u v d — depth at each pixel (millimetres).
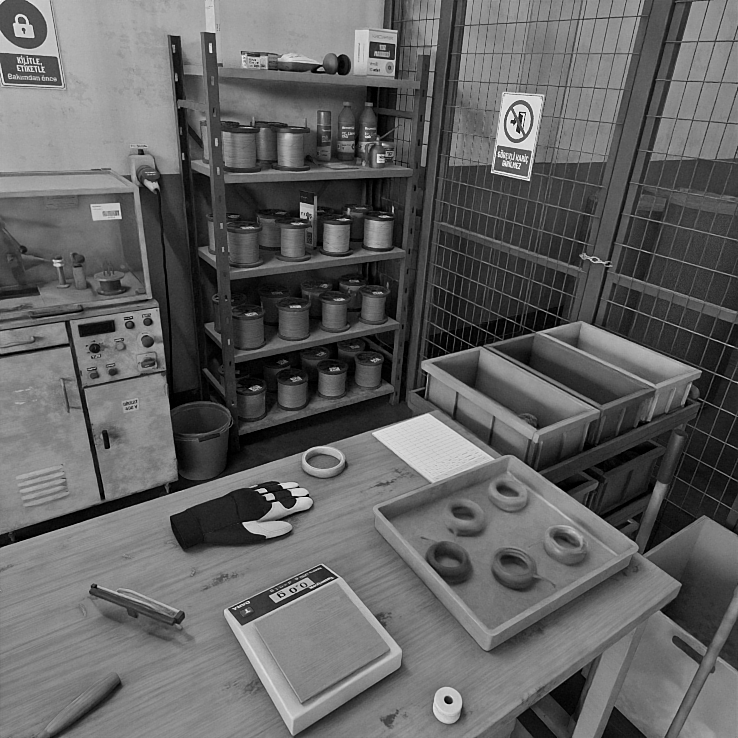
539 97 2075
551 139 3637
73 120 2175
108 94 2204
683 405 1645
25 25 1982
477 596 904
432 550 951
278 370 2930
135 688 740
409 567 954
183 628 824
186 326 2772
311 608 809
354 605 819
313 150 2767
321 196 2892
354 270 3195
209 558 946
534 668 800
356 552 977
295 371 2882
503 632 818
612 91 3771
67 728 691
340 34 2610
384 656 759
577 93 3600
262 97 2531
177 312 2717
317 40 2564
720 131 4681
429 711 736
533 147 2142
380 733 708
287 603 827
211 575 914
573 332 1885
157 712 714
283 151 2306
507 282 3965
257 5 2368
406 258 2795
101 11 2087
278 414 2796
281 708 702
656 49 1699
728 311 1701
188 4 2230
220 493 1093
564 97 3556
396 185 3119
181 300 2704
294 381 2771
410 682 770
